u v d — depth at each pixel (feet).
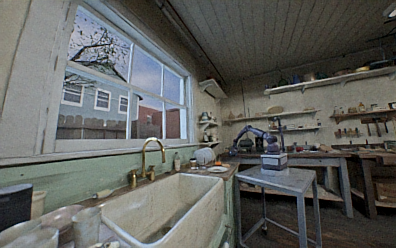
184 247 1.271
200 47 5.585
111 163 2.265
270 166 3.128
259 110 8.551
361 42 5.168
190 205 3.182
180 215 2.731
